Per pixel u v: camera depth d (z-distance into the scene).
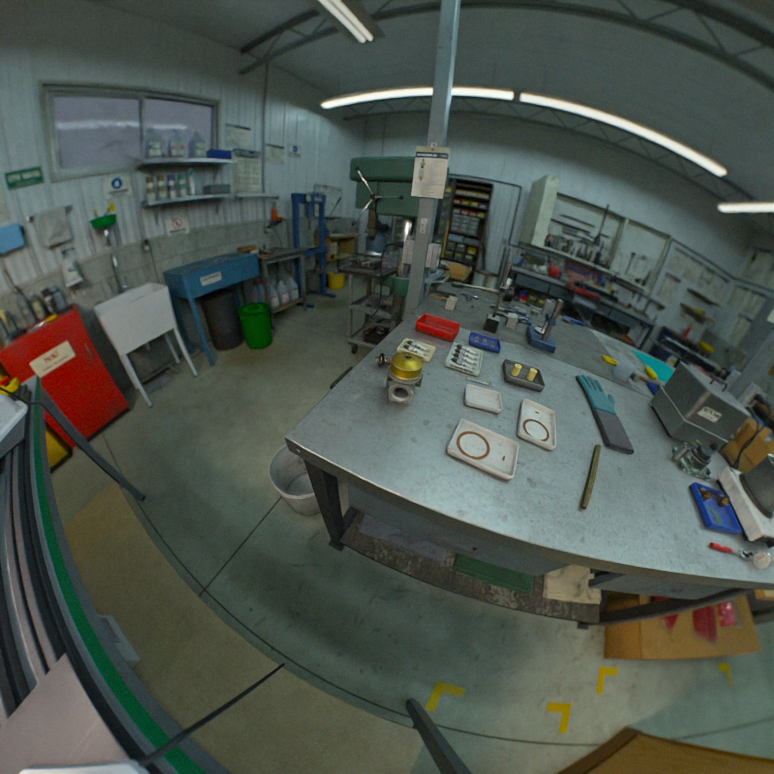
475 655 0.547
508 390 0.567
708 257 1.527
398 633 0.645
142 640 0.300
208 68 0.824
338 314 3.059
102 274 1.088
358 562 0.896
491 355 0.706
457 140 2.682
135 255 1.292
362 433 0.428
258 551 0.867
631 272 2.367
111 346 1.341
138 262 1.342
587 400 0.557
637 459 0.378
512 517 0.304
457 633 0.635
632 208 1.989
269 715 0.248
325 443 0.402
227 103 1.207
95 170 0.680
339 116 2.449
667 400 0.470
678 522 0.229
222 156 1.405
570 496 0.325
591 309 2.415
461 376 0.599
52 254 0.667
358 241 4.471
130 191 0.999
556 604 0.594
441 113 0.542
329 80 1.687
